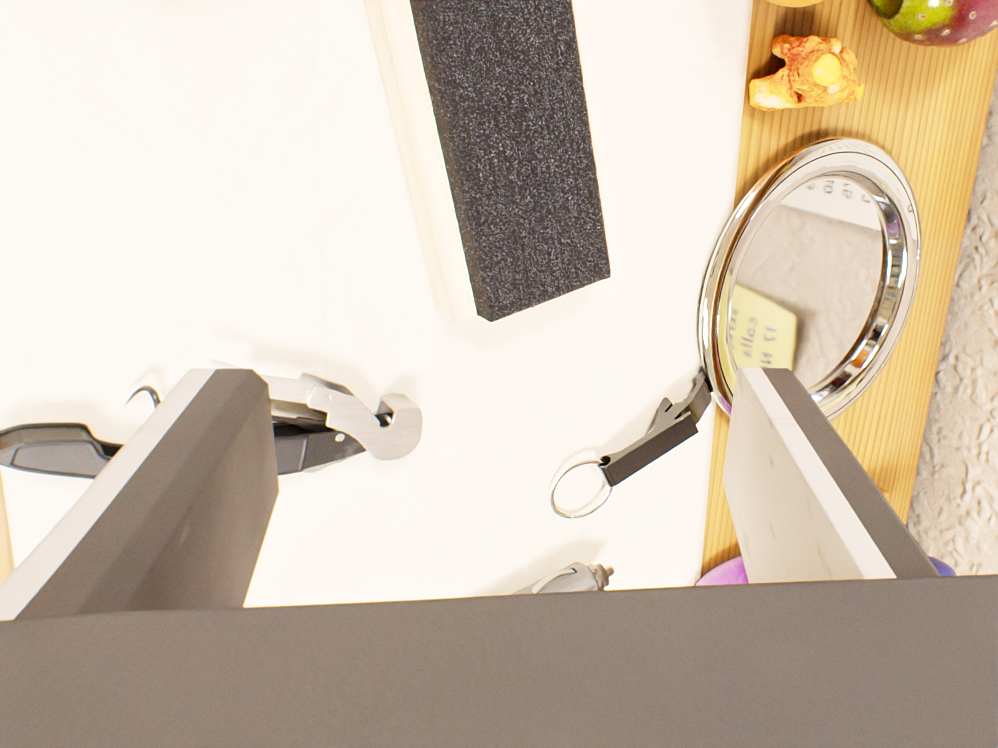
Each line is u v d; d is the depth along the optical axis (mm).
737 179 390
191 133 256
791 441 106
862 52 417
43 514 259
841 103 417
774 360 436
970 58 468
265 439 114
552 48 284
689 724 52
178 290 265
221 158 263
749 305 415
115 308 256
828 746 51
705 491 432
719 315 392
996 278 508
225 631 55
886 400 506
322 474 309
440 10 260
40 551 76
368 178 290
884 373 498
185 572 87
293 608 57
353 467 315
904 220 456
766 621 59
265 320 283
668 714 52
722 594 61
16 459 240
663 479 412
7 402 246
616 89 339
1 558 257
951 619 61
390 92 282
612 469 376
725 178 385
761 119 389
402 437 308
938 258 500
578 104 296
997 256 506
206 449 96
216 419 101
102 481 87
